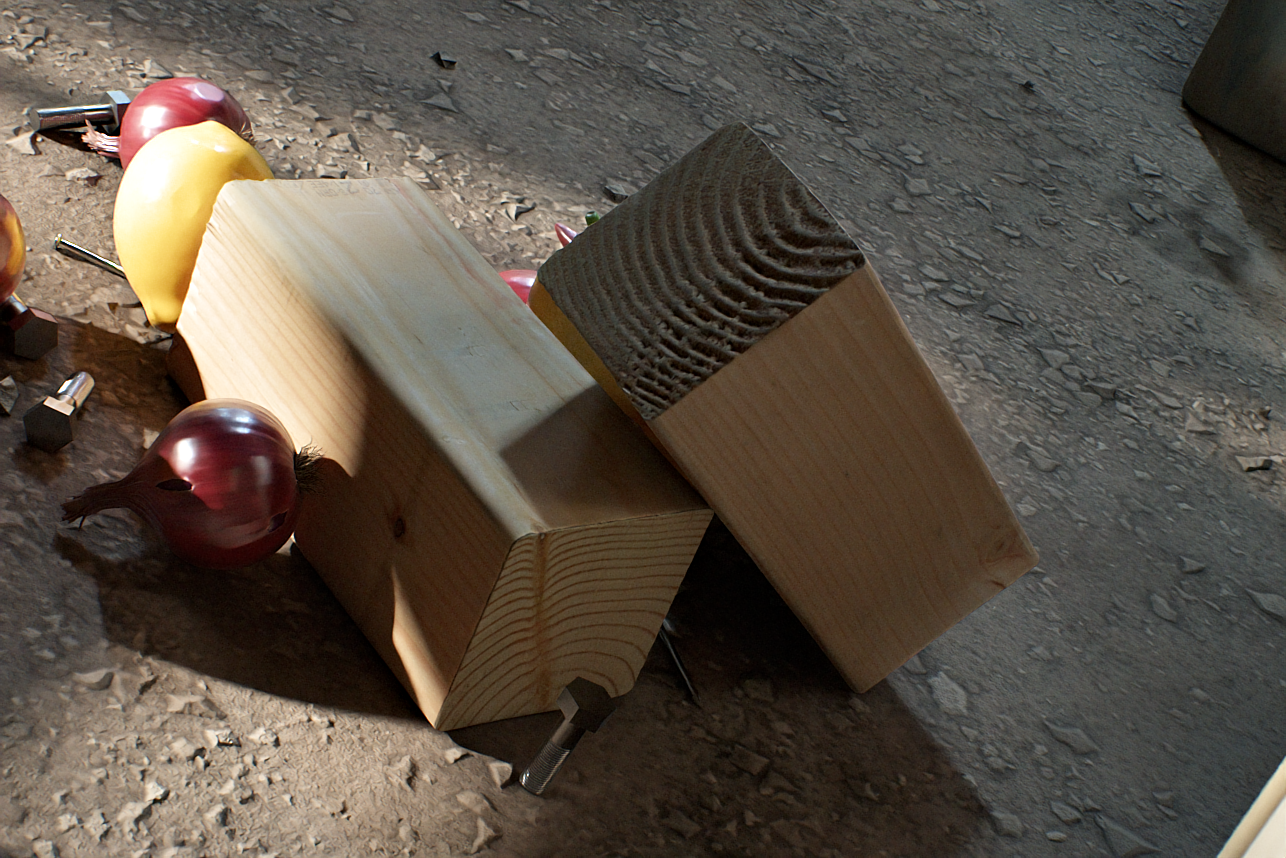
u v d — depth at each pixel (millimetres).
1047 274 1326
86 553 814
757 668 910
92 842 708
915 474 843
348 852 745
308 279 841
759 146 804
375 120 1166
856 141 1380
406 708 812
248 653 804
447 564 788
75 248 961
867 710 915
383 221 892
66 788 721
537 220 1145
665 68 1360
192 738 760
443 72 1241
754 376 770
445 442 789
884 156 1377
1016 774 918
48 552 807
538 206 1157
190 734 761
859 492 835
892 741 905
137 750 746
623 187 1211
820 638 881
